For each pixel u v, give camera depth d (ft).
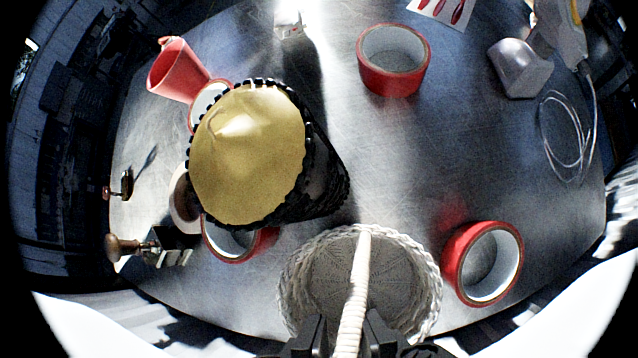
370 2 0.988
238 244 0.813
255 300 0.737
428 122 0.766
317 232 0.760
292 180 0.271
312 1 1.085
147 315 0.645
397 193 0.732
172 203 0.854
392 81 0.699
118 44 4.288
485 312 0.516
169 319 0.759
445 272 0.559
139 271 0.923
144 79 1.426
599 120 0.950
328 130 0.846
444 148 0.729
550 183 0.560
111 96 7.590
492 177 0.656
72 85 4.621
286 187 0.271
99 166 6.804
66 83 3.754
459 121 0.737
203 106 0.925
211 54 1.169
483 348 0.392
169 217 0.938
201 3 7.322
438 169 0.718
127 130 1.300
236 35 1.156
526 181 0.606
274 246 0.780
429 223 0.680
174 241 0.895
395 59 0.861
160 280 0.864
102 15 5.420
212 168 0.300
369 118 0.821
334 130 0.840
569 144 0.548
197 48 1.248
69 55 3.591
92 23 4.628
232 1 6.385
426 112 0.777
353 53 0.914
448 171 0.707
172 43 0.868
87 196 5.805
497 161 0.663
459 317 0.546
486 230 0.491
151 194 1.017
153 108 1.221
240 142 0.272
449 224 0.661
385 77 0.689
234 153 0.268
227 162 0.270
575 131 0.540
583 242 0.385
